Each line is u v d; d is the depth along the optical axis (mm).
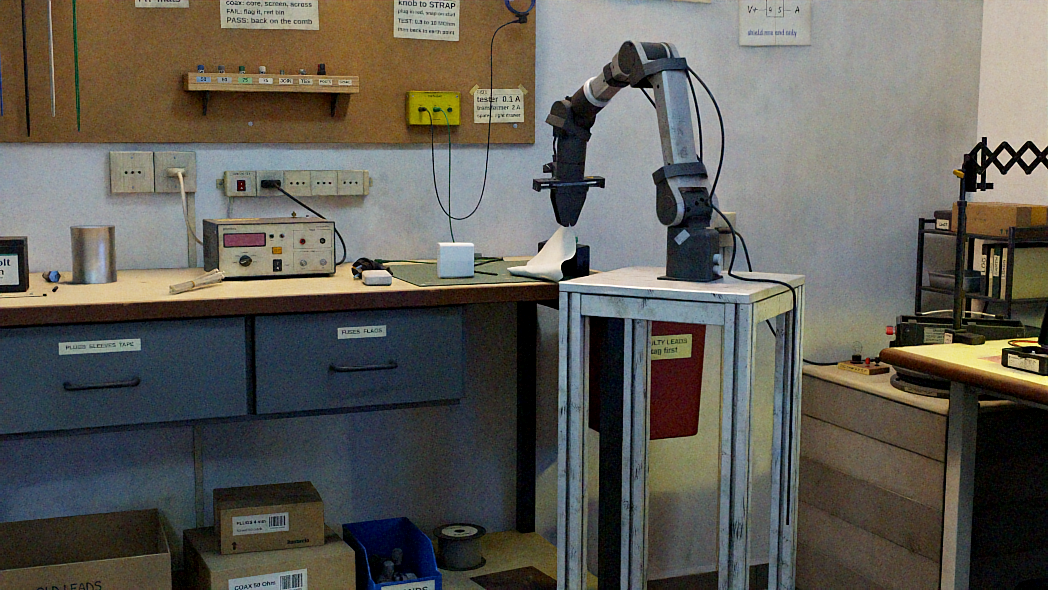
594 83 2376
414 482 2935
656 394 2677
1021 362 2356
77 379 2122
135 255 2639
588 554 3132
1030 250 3090
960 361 2457
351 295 2268
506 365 2988
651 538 3196
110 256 2388
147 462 2699
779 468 2304
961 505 2572
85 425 2136
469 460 2981
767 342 3258
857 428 3048
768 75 3165
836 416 3123
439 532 2764
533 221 2971
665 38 3045
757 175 3188
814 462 3218
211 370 2205
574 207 2527
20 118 2508
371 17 2750
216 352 2205
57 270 2585
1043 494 2894
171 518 2732
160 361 2170
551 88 2948
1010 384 2281
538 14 2914
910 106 3340
